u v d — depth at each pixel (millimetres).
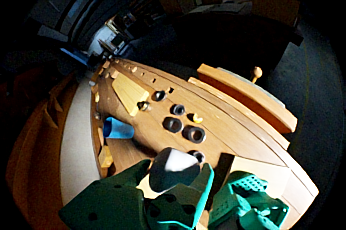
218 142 178
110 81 631
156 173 72
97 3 2463
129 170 67
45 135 211
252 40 571
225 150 166
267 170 96
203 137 187
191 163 82
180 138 223
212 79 238
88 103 861
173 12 908
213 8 607
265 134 128
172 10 872
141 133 289
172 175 66
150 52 2233
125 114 365
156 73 344
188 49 1538
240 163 131
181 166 74
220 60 1144
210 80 251
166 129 249
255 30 439
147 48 2460
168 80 302
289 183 58
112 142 364
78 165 320
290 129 95
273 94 666
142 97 310
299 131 383
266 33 364
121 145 325
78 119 568
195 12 708
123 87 408
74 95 710
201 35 1265
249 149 140
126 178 55
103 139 478
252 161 119
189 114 230
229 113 182
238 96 204
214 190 147
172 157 78
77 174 276
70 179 222
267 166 99
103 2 2734
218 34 859
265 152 119
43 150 162
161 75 325
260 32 411
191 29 1199
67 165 258
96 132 580
